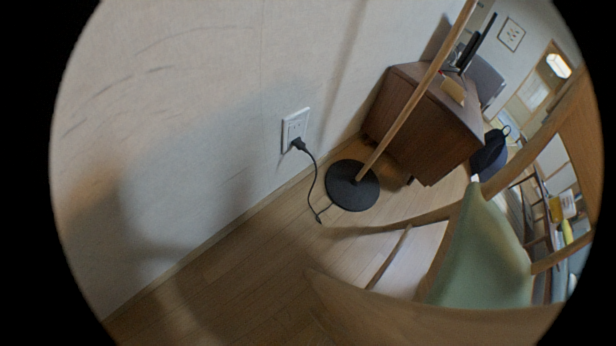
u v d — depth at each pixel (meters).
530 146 0.129
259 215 0.547
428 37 0.540
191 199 0.255
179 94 0.131
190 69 0.123
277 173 0.478
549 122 0.089
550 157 1.018
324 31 0.219
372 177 0.717
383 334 0.056
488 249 0.157
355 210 0.621
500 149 0.713
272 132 0.329
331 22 0.211
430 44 0.631
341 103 0.459
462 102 0.488
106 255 0.087
